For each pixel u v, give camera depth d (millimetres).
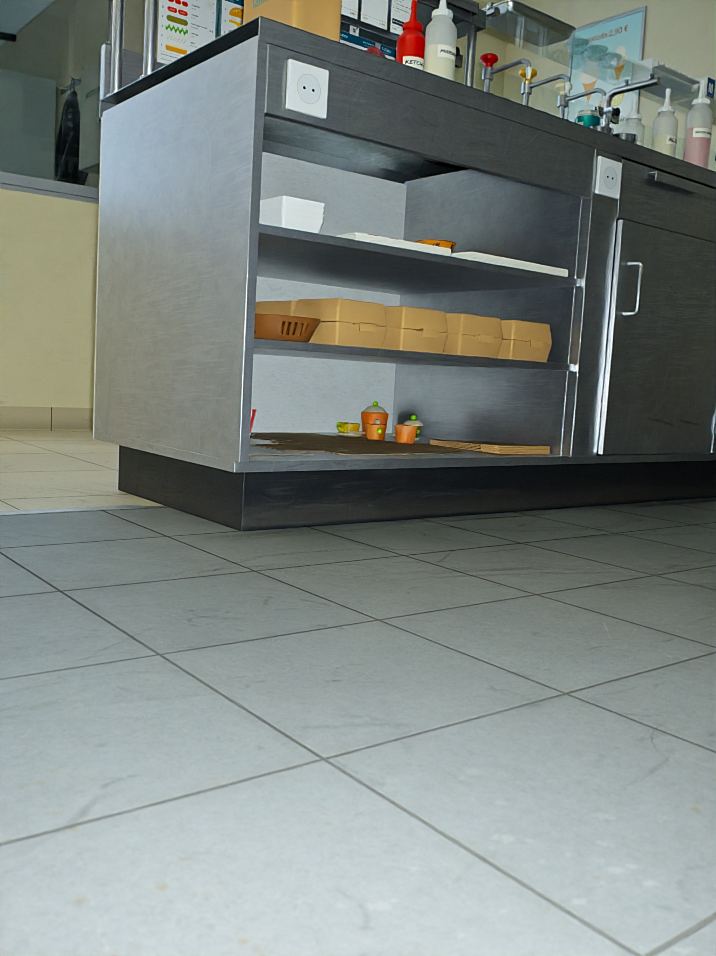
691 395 2412
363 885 542
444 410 2492
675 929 514
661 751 770
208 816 615
